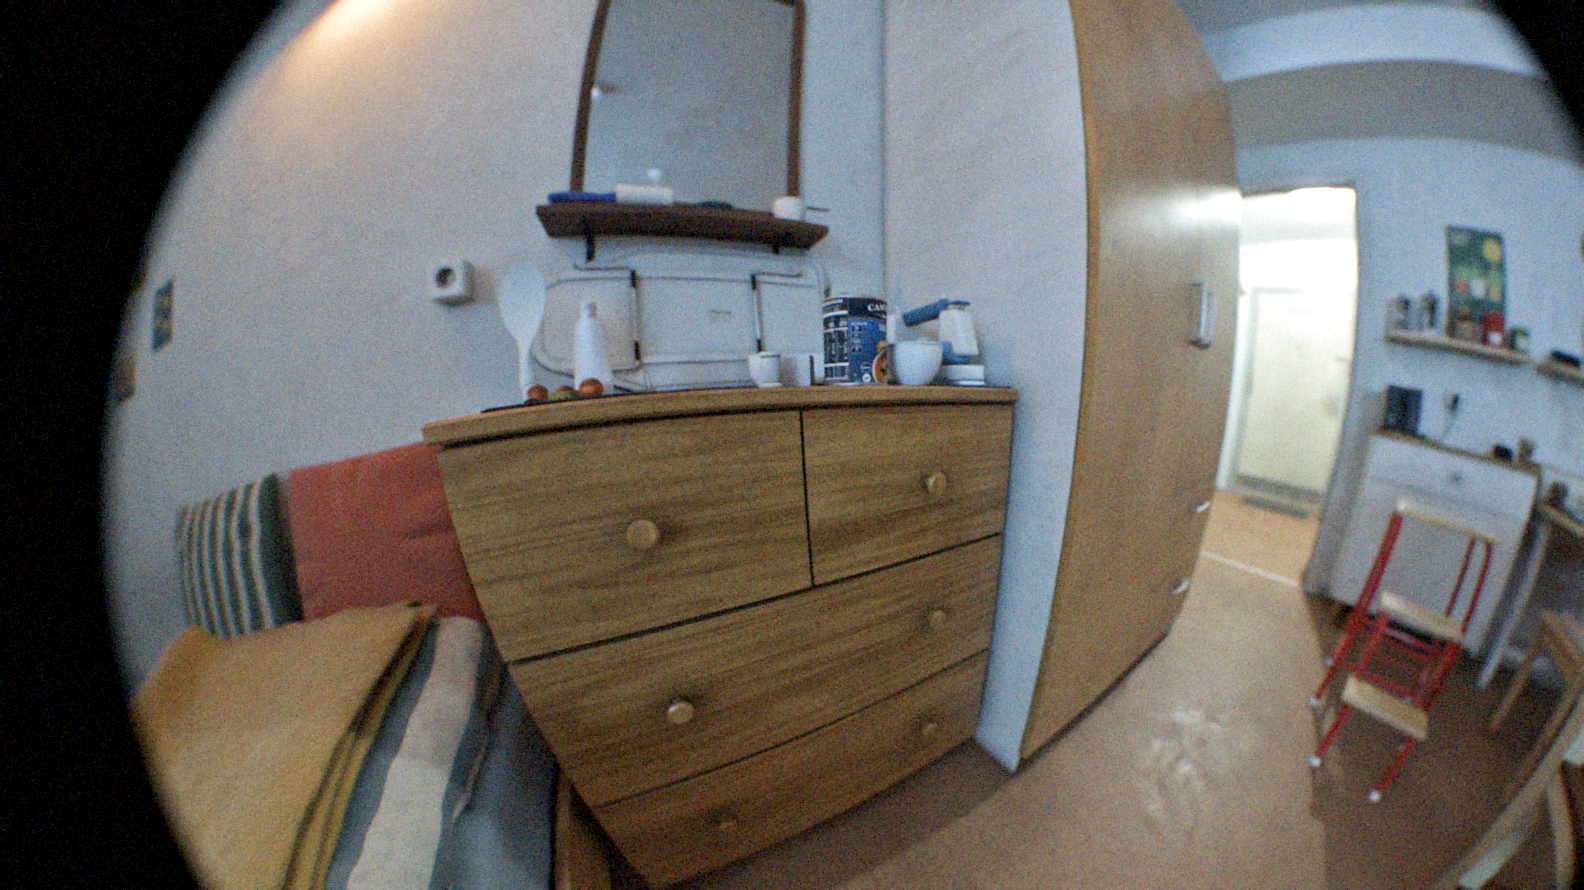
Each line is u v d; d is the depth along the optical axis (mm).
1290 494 2848
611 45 426
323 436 349
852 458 486
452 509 259
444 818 185
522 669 320
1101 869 558
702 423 377
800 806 598
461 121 341
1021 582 712
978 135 576
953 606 671
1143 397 638
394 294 382
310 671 174
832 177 774
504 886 206
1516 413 505
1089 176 445
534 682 330
